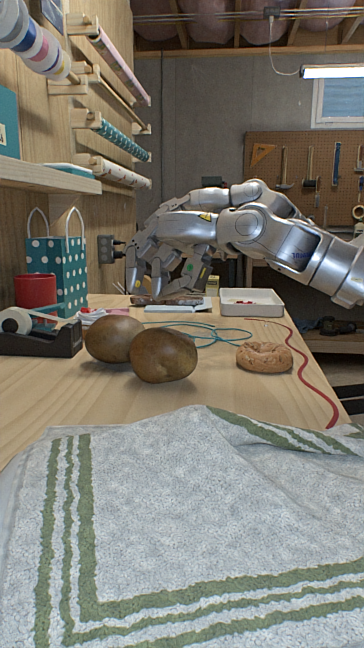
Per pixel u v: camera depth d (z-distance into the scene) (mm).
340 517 324
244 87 3512
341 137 3498
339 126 3514
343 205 3612
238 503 319
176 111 3606
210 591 255
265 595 255
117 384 589
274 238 481
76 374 625
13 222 958
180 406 522
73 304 989
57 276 934
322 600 253
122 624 235
